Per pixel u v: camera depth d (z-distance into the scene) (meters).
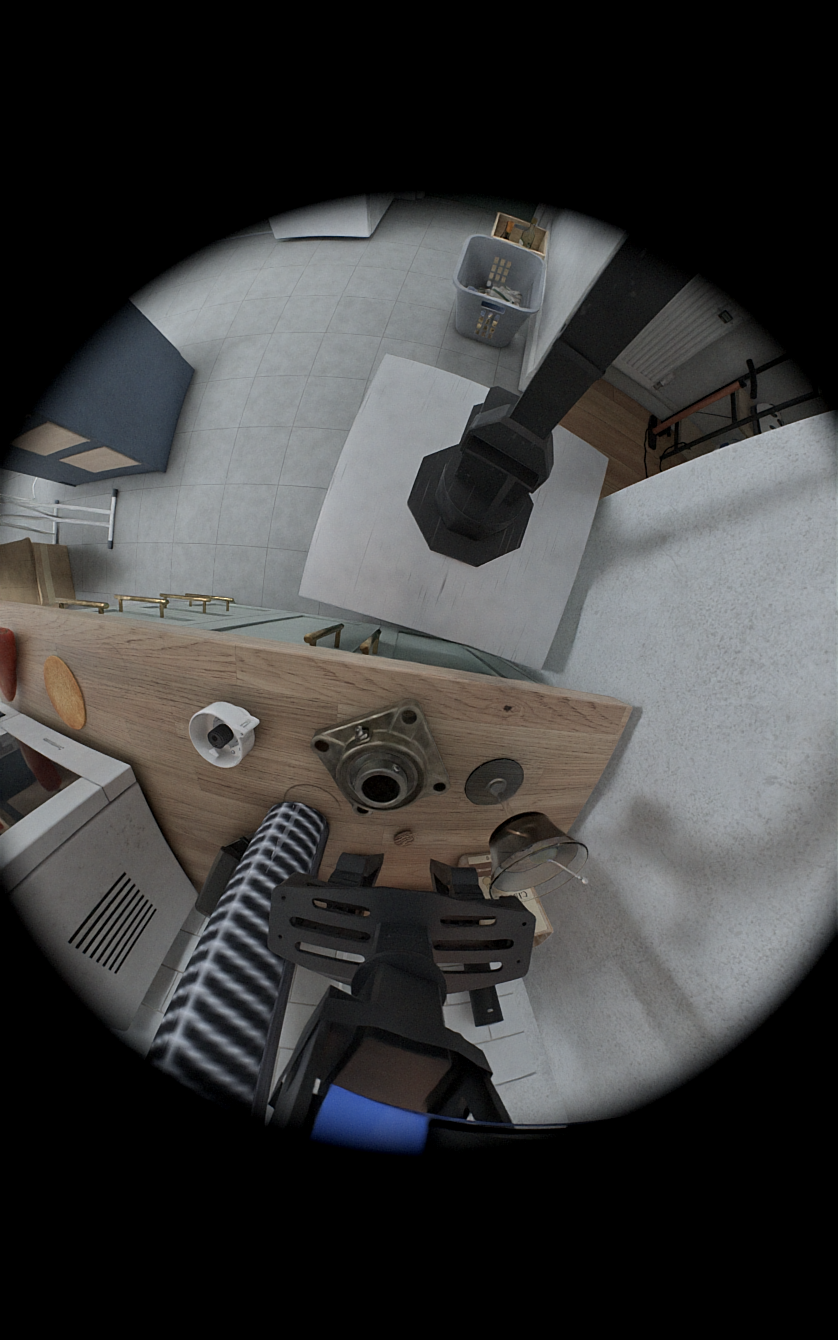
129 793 0.189
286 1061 0.126
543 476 0.206
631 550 0.314
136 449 0.507
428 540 0.351
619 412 0.833
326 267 0.423
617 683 0.330
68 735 0.184
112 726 0.193
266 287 0.419
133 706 0.191
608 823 0.288
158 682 0.189
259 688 0.205
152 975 0.131
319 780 0.242
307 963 0.079
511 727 0.247
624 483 0.969
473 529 0.314
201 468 0.739
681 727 0.218
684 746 0.209
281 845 0.189
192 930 0.254
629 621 0.318
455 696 0.229
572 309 0.352
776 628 0.124
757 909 0.082
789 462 0.082
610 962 0.188
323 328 0.588
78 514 0.620
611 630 0.354
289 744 0.226
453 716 0.235
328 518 0.331
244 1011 0.064
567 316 0.384
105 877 0.127
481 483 0.258
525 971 0.083
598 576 0.391
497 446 0.192
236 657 0.194
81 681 0.169
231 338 0.516
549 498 0.353
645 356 0.506
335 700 0.217
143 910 0.165
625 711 0.264
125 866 0.160
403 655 0.506
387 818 0.268
